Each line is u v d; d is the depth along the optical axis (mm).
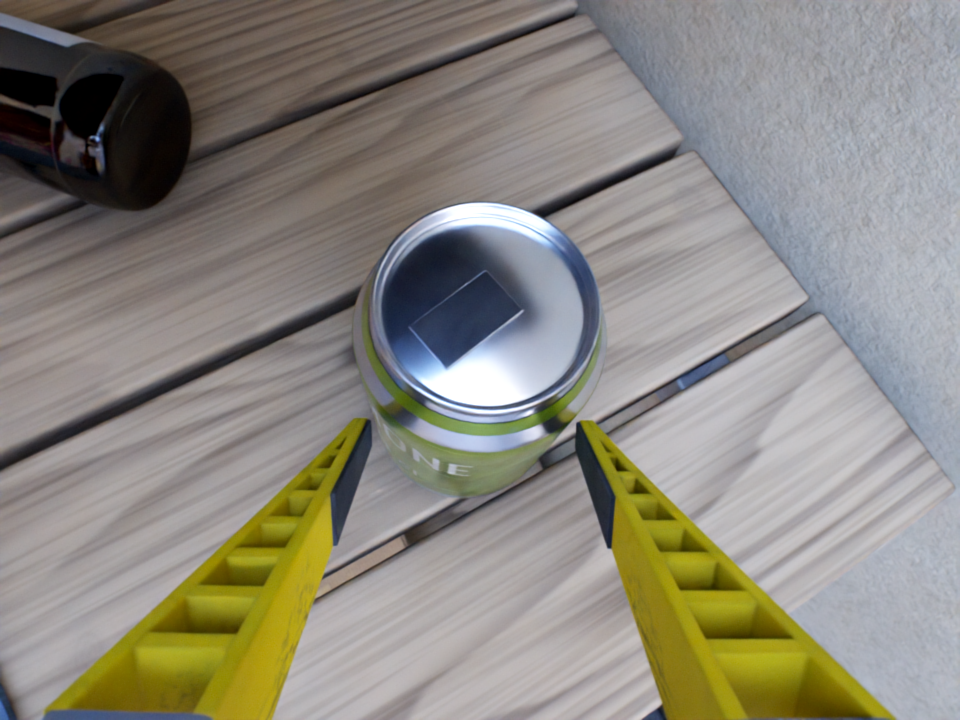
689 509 249
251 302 266
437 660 224
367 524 238
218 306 265
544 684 223
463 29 328
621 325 275
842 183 270
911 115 230
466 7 334
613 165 305
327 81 310
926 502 257
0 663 213
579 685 224
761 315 281
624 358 269
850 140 257
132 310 261
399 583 232
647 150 309
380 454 248
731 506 250
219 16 320
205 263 271
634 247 289
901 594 355
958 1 199
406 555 235
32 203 275
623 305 278
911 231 251
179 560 229
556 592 235
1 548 226
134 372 252
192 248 273
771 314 282
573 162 303
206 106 300
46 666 214
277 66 311
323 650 222
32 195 277
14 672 212
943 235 240
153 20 316
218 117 298
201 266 270
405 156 297
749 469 256
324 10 326
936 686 362
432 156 299
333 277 273
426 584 232
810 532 249
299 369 258
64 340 255
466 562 236
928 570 327
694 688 84
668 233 293
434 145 301
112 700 81
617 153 307
